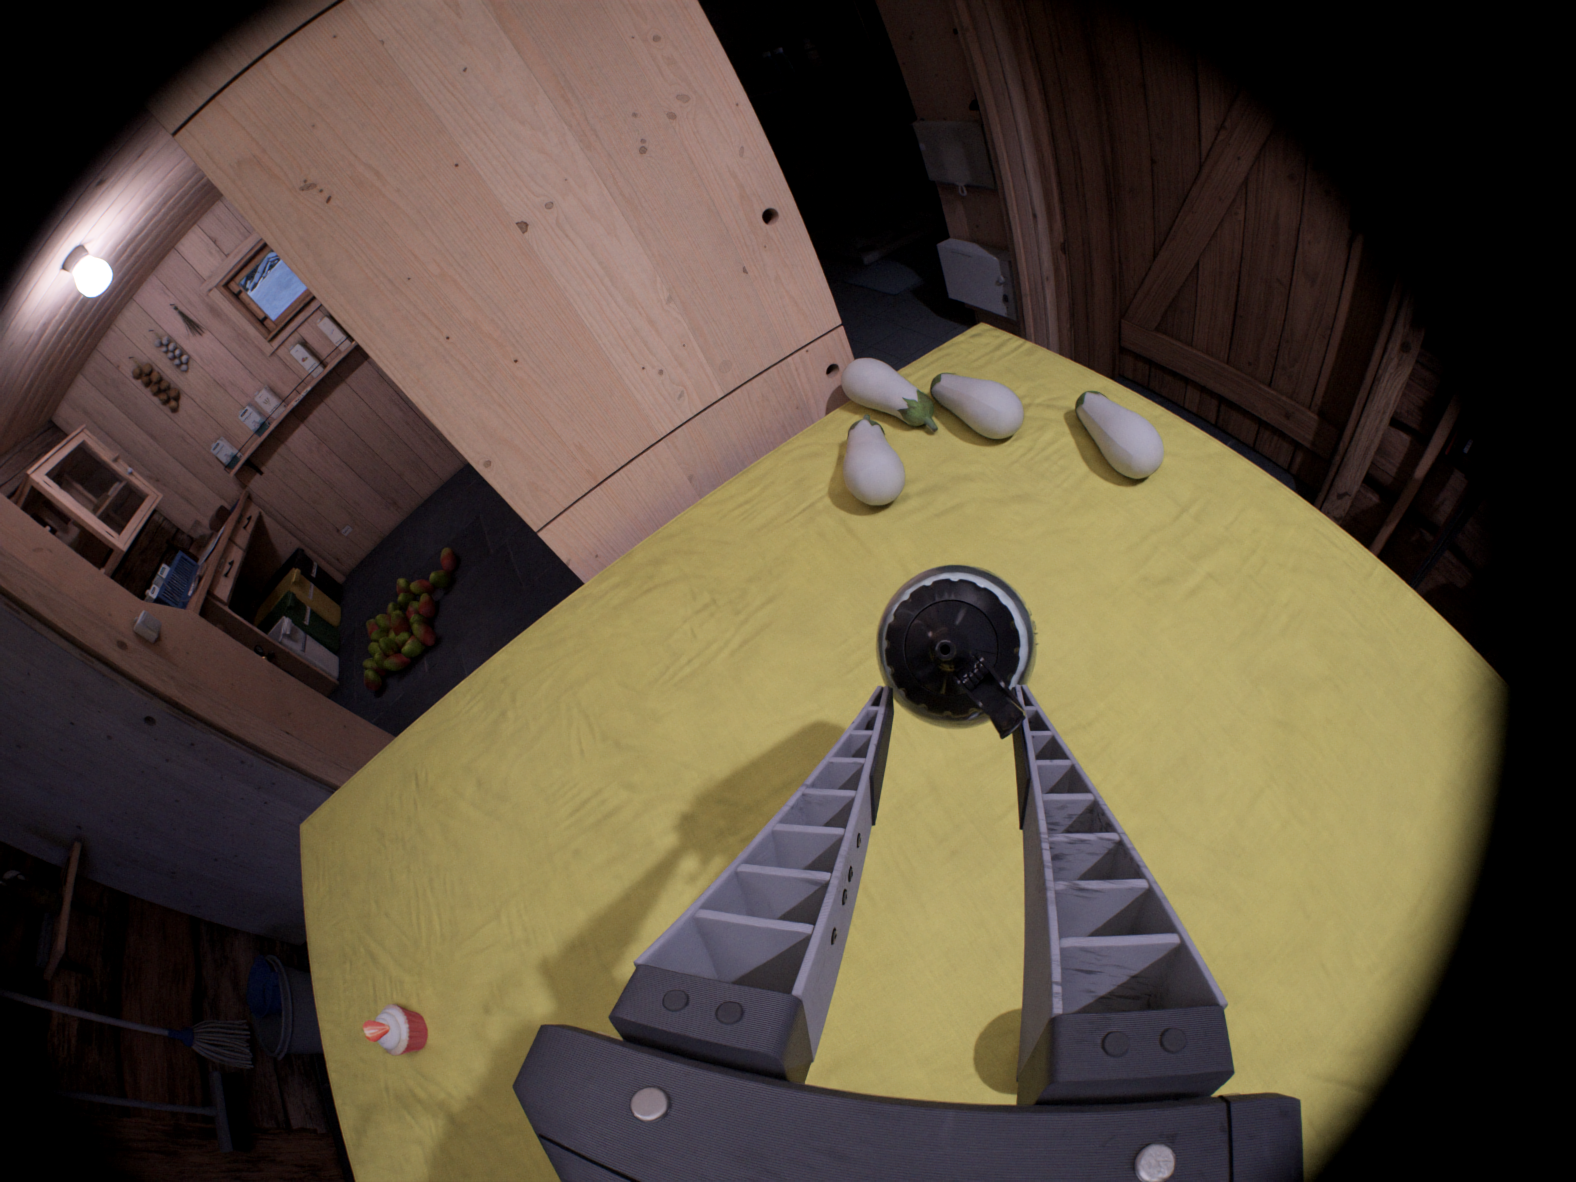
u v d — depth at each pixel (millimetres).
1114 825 101
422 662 2285
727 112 478
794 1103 61
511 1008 547
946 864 457
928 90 1120
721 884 115
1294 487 1056
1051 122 862
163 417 1974
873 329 2183
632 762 650
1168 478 525
